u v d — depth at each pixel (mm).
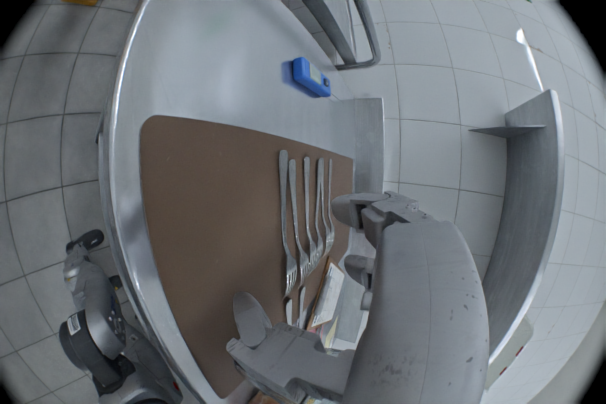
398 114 485
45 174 274
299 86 217
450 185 454
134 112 69
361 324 700
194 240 118
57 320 281
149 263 91
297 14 520
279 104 186
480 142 370
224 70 115
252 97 149
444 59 347
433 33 326
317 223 306
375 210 100
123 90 59
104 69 372
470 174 412
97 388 96
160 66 72
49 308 259
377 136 518
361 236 613
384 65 455
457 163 428
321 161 285
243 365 64
